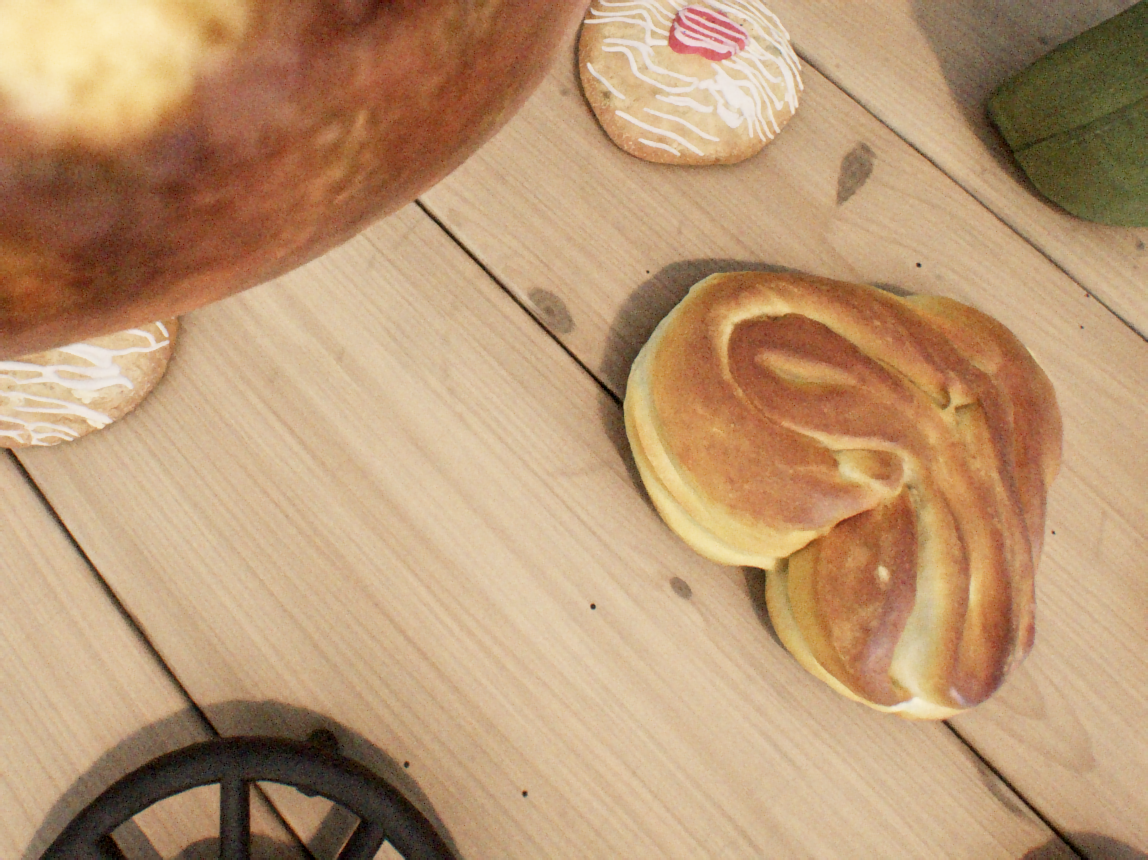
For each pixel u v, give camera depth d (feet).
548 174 0.831
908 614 0.542
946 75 0.893
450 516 0.696
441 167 0.201
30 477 0.709
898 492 0.580
